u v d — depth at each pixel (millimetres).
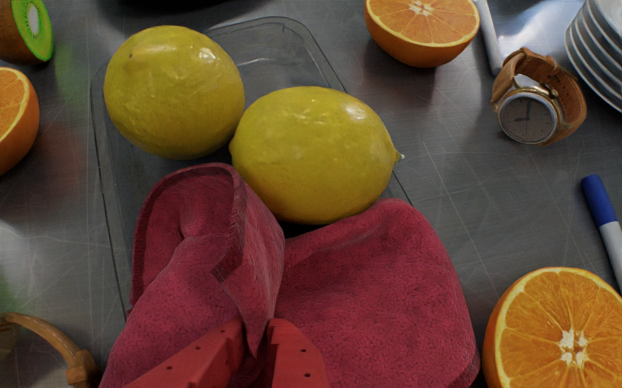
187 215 163
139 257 149
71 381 126
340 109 136
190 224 159
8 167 173
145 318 131
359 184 138
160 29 142
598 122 219
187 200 162
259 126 136
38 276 163
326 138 131
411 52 202
